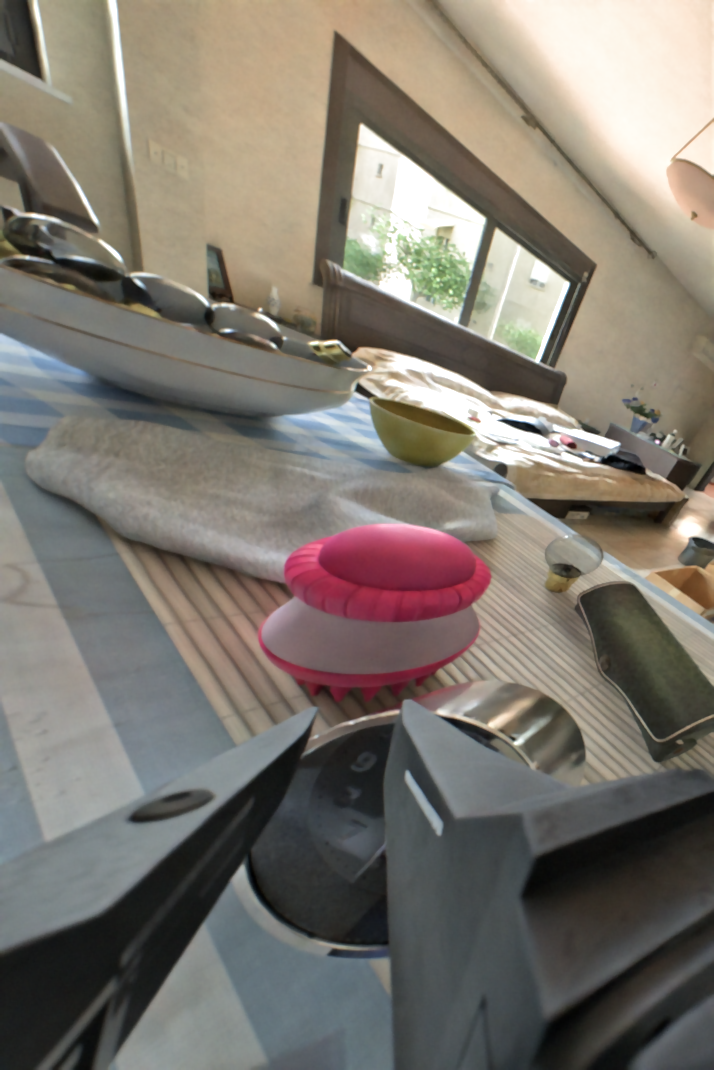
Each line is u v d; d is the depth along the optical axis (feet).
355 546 0.419
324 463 1.115
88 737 0.395
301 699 0.507
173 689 0.464
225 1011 0.292
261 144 6.000
